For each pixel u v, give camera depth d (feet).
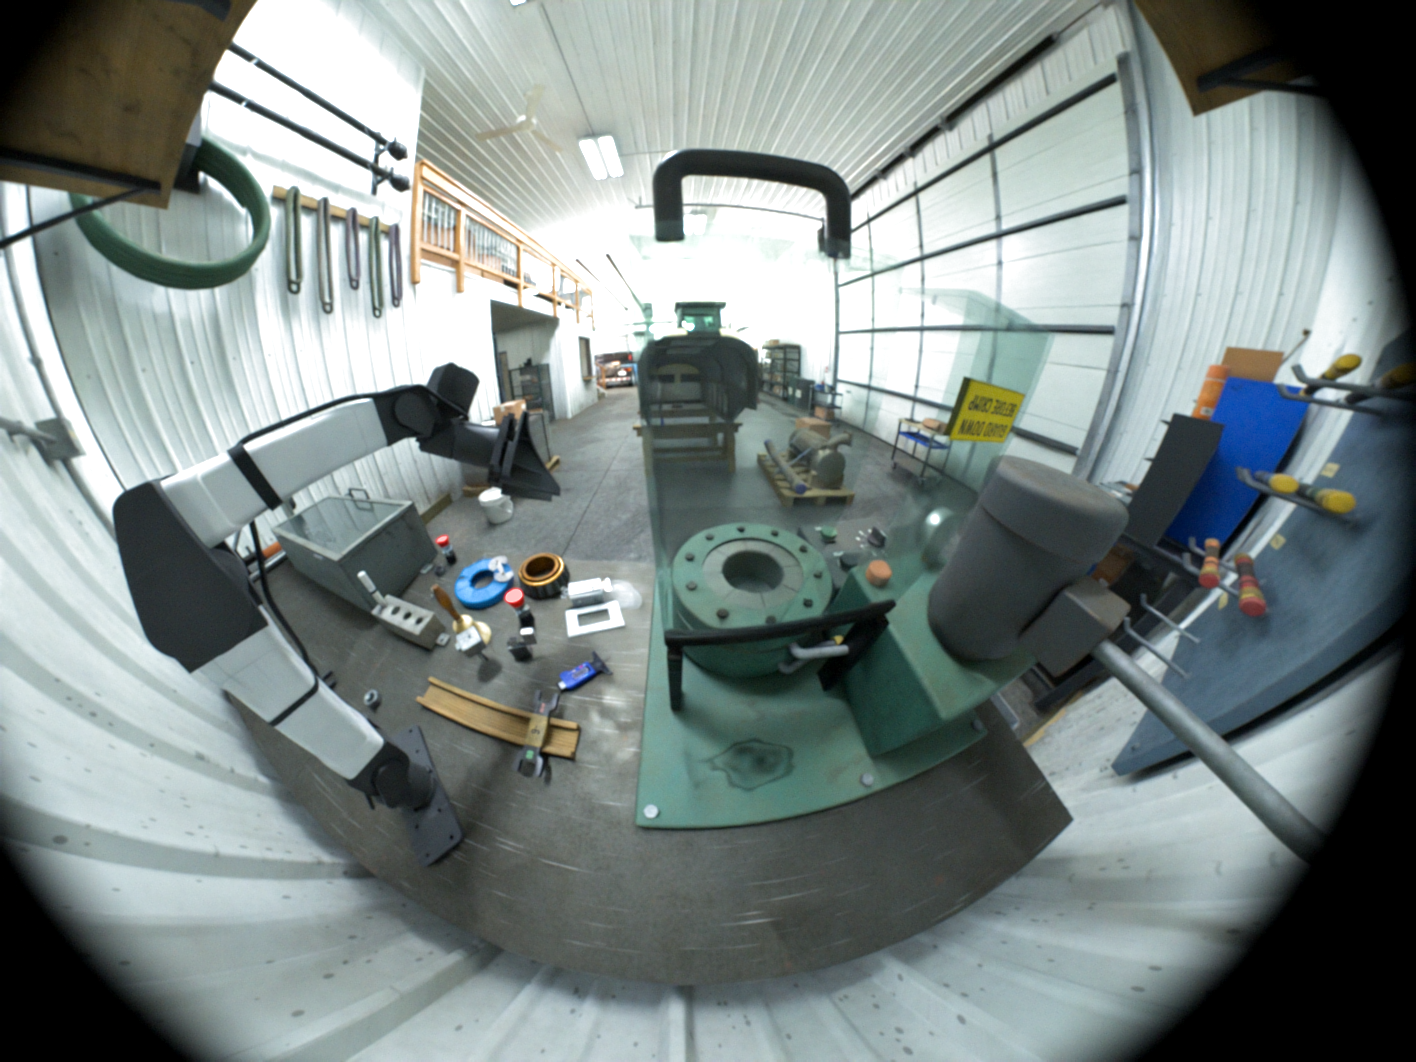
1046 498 0.265
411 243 4.697
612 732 0.876
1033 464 0.377
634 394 34.025
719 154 0.181
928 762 0.407
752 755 0.689
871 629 0.698
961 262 5.339
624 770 0.701
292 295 1.984
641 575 1.955
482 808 0.432
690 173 0.208
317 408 0.378
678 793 0.570
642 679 1.167
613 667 1.235
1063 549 0.217
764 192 12.397
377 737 0.344
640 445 13.976
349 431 0.470
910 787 0.378
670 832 0.451
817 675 0.991
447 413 0.959
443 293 6.961
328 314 2.929
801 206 13.281
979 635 0.405
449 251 6.328
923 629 0.636
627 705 1.019
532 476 1.066
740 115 5.845
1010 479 0.374
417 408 0.692
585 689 1.092
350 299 3.486
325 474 0.408
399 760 0.366
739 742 0.755
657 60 3.231
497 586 1.683
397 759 0.361
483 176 8.118
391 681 0.829
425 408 0.726
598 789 0.611
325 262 2.446
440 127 3.923
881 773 0.456
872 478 9.152
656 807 0.511
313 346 2.842
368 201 2.746
